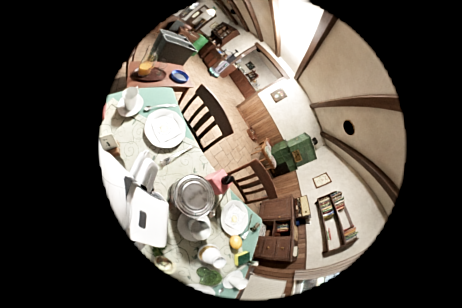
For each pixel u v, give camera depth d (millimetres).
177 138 291
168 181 202
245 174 1861
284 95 2455
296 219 1101
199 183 161
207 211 140
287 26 443
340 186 1096
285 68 2050
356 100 483
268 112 2841
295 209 1220
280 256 473
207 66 2241
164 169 205
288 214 1115
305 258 363
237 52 1897
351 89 521
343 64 362
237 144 2114
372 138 423
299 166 2668
